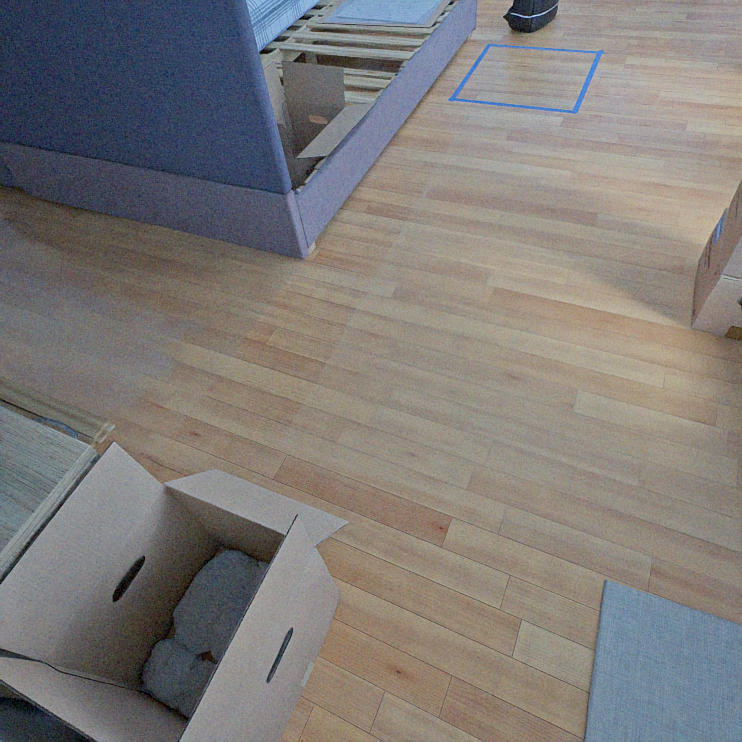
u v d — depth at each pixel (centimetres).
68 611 89.4
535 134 229.5
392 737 104.1
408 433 145.5
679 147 212.5
